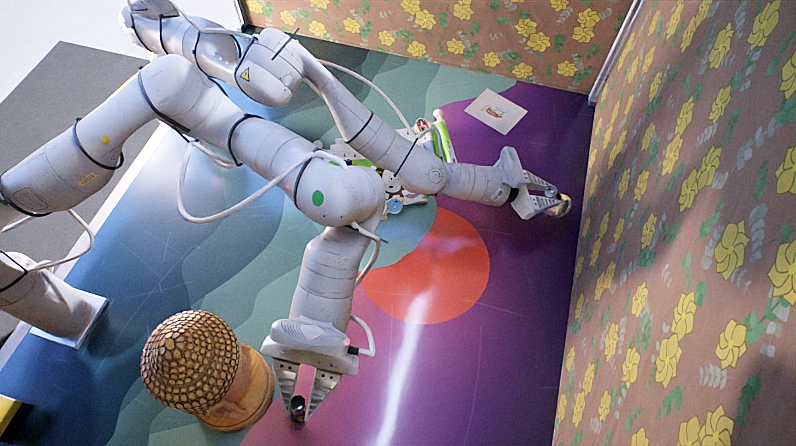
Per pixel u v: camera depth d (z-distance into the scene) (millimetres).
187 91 659
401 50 1373
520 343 974
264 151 597
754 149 469
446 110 1286
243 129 628
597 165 1094
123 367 951
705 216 531
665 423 501
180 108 665
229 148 652
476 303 1016
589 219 1038
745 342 406
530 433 890
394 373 944
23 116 2238
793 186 396
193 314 744
